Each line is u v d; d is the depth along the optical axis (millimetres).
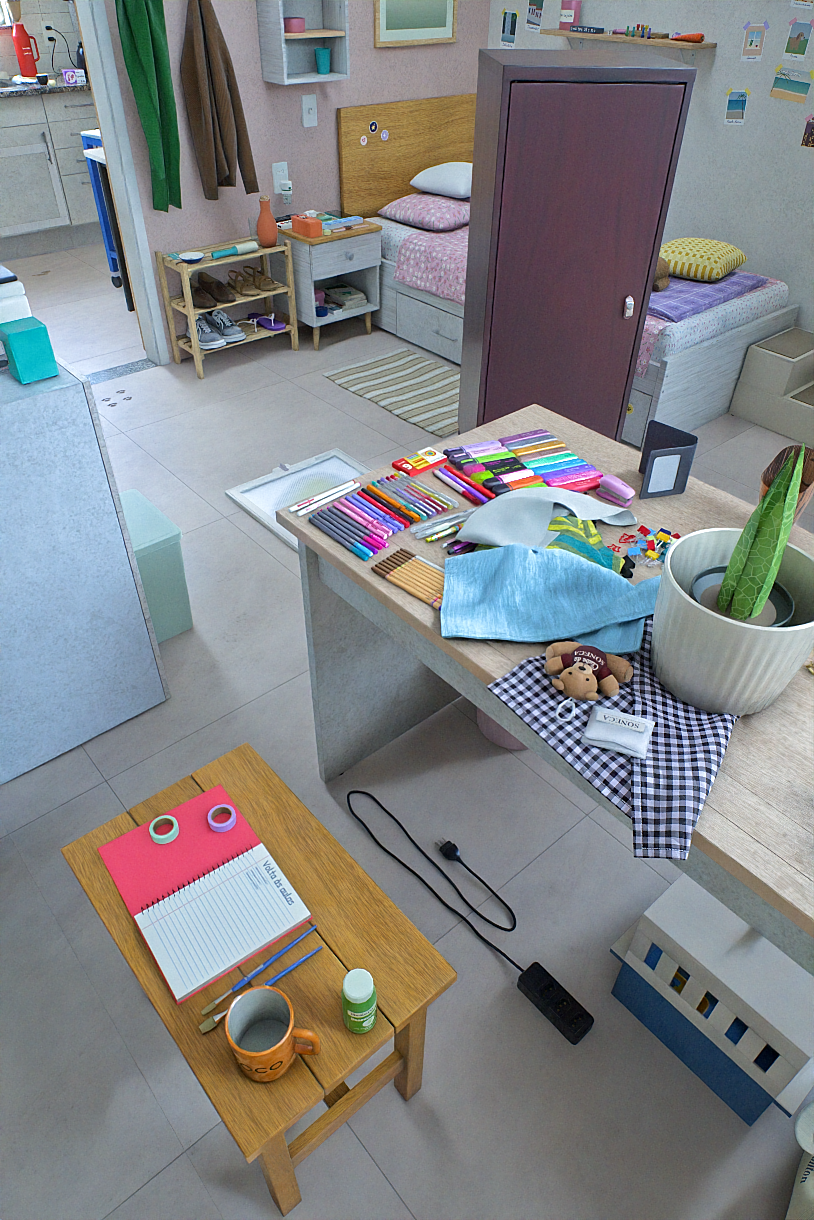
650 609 1165
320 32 3252
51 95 4529
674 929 1290
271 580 2466
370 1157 1297
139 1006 1476
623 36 3304
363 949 1104
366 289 3926
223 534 2653
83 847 1222
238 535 2649
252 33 3222
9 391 1465
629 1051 1427
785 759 989
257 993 976
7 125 4463
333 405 3399
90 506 1639
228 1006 1042
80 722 1911
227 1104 953
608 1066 1407
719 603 1020
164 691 2043
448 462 1543
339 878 1188
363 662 1718
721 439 3214
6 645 1673
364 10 3476
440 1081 1386
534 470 1500
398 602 1214
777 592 1036
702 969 1250
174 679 2131
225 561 2538
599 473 1499
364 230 3622
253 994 975
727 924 1298
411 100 3818
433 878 1689
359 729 1842
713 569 1059
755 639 926
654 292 3113
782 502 896
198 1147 1303
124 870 1190
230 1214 1234
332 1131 1201
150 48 2883
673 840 897
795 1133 1249
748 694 1000
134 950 1098
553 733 1017
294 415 3323
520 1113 1349
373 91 3700
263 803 1289
